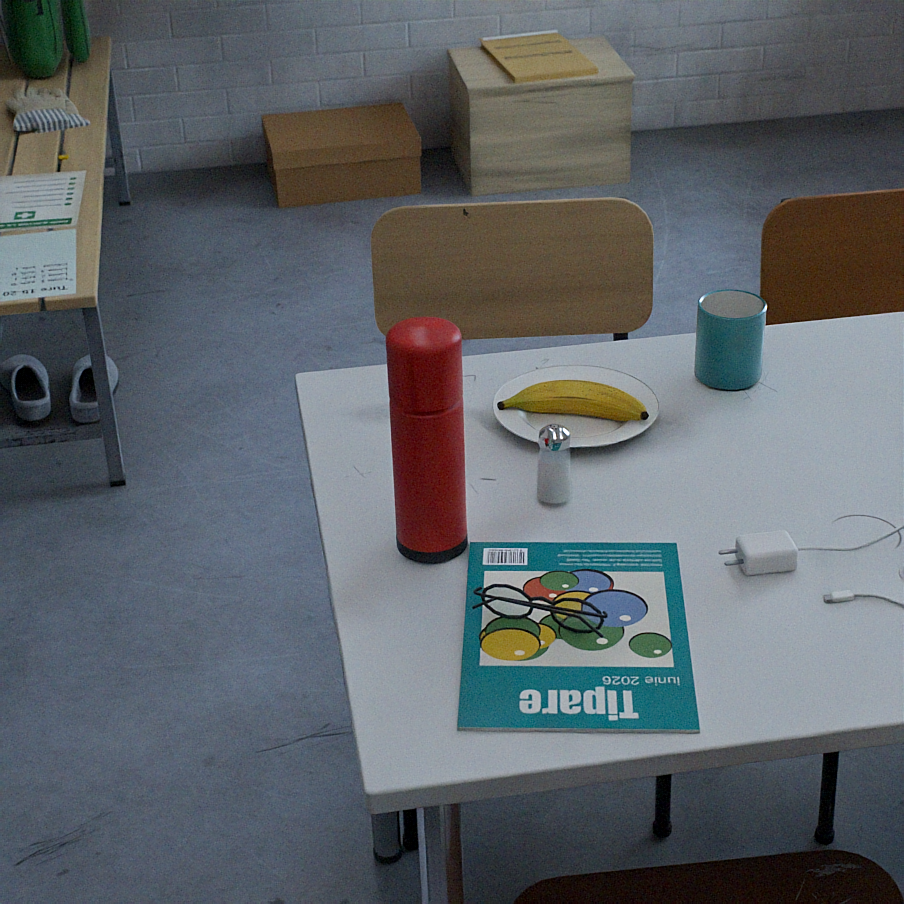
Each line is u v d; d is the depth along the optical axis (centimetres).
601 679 145.7
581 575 159.4
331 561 163.4
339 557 164.0
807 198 225.0
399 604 156.9
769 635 151.2
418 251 228.6
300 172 432.9
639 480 174.8
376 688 146.1
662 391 191.5
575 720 141.0
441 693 145.3
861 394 189.5
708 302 192.2
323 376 197.0
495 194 440.8
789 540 159.8
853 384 191.6
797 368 195.4
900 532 165.0
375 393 193.0
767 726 140.3
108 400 308.5
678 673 146.1
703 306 191.5
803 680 145.5
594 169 441.8
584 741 139.3
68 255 305.9
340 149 431.4
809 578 158.7
